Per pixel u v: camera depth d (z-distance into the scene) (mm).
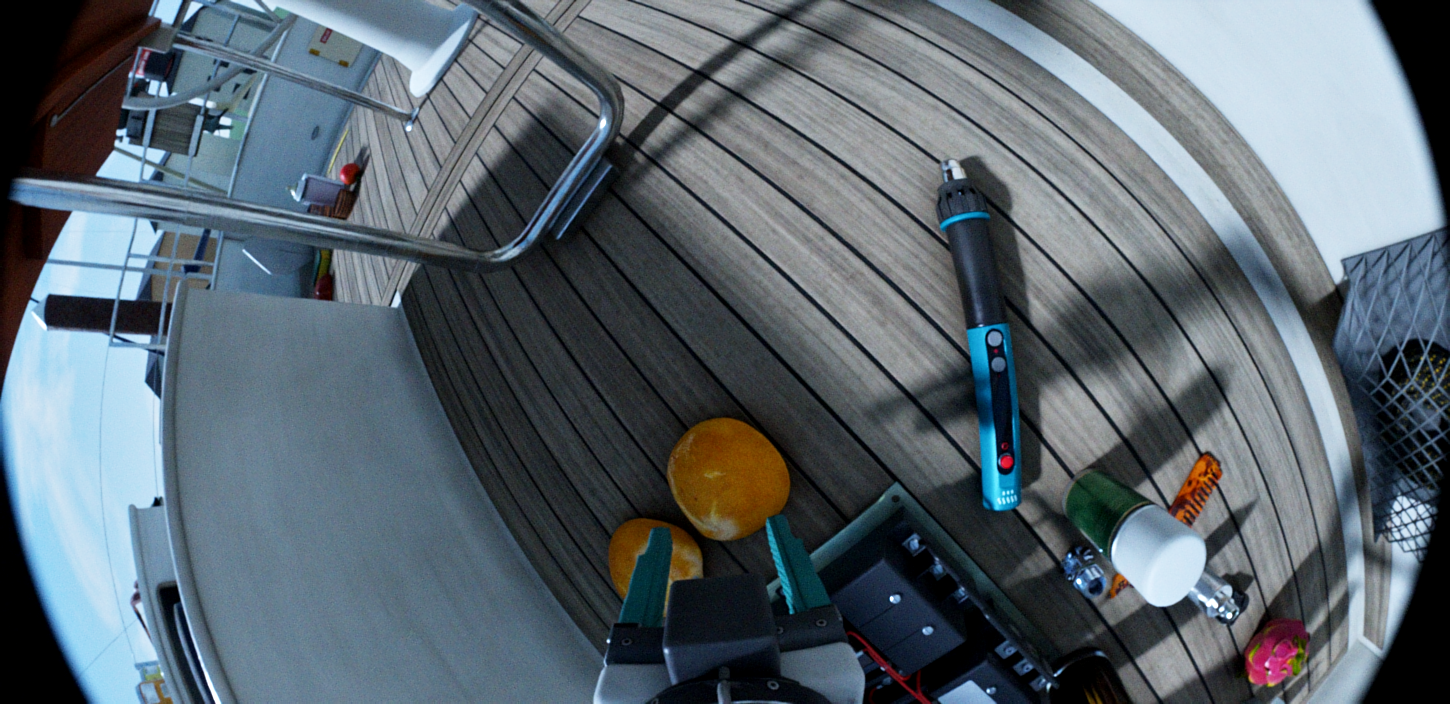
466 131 547
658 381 377
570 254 427
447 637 312
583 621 414
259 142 788
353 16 410
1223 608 103
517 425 455
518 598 421
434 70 618
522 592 432
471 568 406
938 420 282
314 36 708
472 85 560
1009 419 236
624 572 319
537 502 440
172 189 87
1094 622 207
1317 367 103
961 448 275
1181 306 196
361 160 818
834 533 308
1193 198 188
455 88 589
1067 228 242
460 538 427
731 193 354
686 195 372
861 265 309
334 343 459
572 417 418
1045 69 240
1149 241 209
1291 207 88
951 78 276
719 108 362
